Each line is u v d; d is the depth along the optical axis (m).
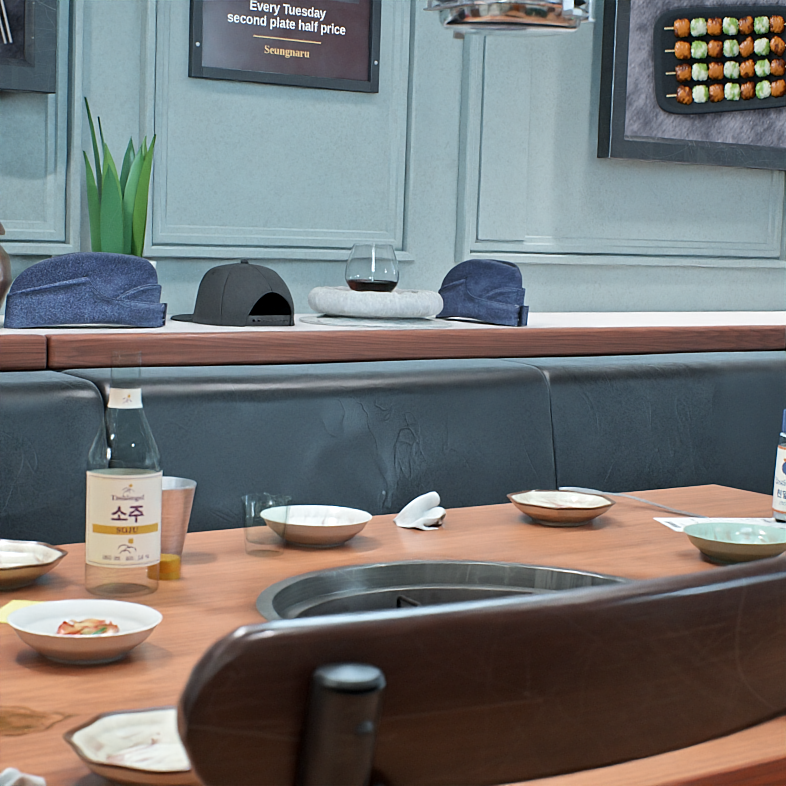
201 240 3.266
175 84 3.213
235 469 2.525
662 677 0.799
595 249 3.882
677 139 3.914
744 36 4.019
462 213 3.634
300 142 3.393
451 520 1.873
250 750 0.694
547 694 0.757
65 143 3.077
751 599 0.833
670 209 4.030
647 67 3.842
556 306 3.846
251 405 2.551
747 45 4.028
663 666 0.798
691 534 1.682
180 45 3.211
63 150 3.077
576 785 0.995
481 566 1.637
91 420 2.392
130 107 3.163
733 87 4.015
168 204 3.231
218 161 3.286
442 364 2.870
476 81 3.625
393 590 1.602
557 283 3.841
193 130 3.247
